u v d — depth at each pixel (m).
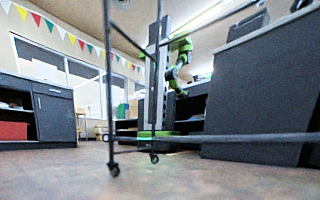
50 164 1.186
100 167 1.081
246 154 1.223
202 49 6.099
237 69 1.215
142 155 1.693
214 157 1.380
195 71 8.025
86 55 5.175
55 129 2.358
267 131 1.132
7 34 3.975
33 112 2.190
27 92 2.123
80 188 0.666
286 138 0.442
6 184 0.735
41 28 4.366
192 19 4.622
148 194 0.598
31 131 2.449
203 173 0.921
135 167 1.081
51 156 1.596
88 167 1.081
